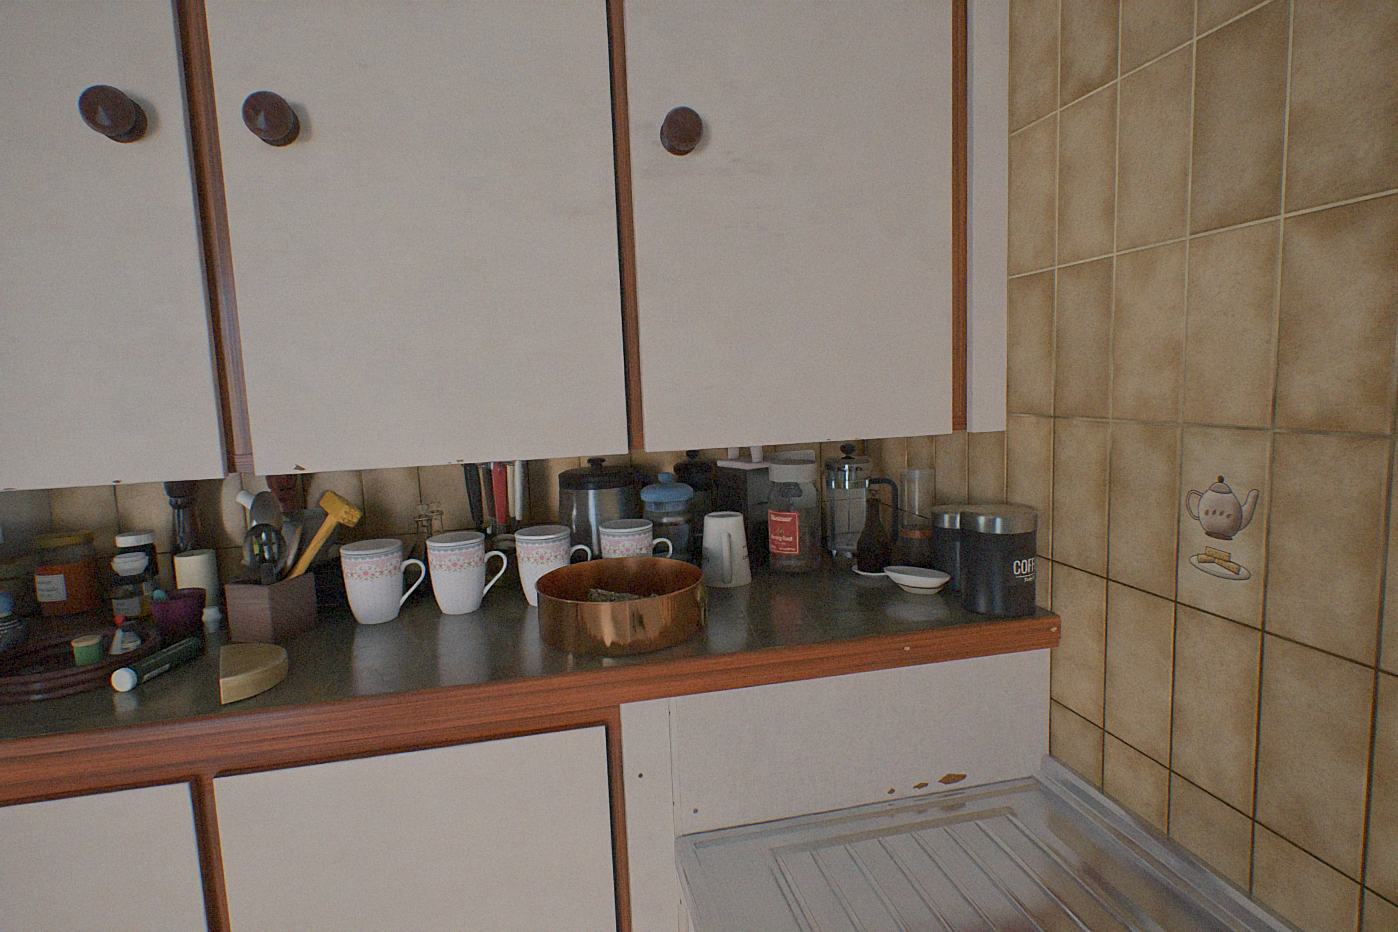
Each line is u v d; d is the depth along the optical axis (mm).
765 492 1335
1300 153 658
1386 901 629
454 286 907
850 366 1026
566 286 935
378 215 881
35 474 833
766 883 847
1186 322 784
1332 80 629
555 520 1439
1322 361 651
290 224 862
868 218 1010
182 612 1053
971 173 1040
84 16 800
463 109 889
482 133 896
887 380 1040
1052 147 962
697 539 1400
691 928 865
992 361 1071
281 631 1018
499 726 902
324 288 876
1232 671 755
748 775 945
